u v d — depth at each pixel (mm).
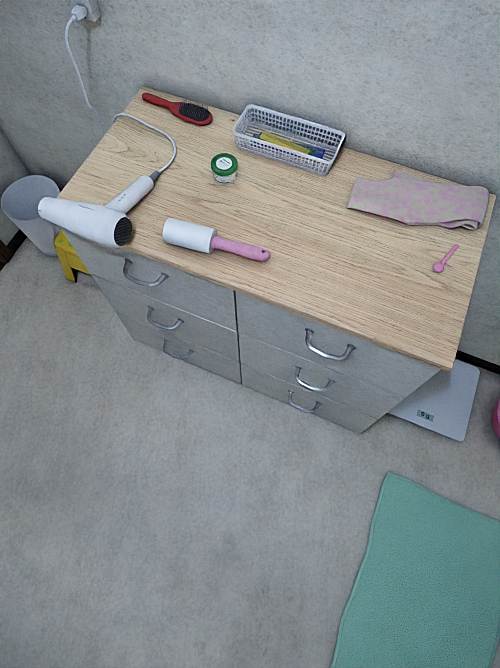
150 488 1473
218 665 1274
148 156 1009
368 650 1282
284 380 1312
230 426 1557
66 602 1338
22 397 1599
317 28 815
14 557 1388
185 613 1327
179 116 1045
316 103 956
